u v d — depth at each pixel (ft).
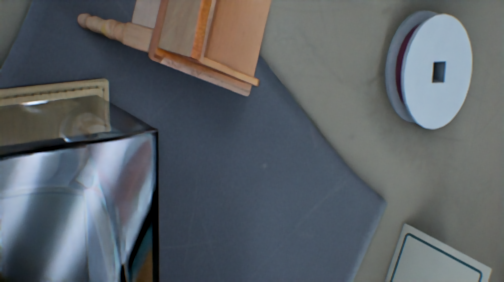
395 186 1.533
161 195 1.286
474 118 1.606
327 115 1.430
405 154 1.533
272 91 1.356
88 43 1.189
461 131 1.594
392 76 1.479
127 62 1.224
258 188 1.372
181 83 1.272
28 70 1.152
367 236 1.506
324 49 1.406
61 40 1.169
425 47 1.455
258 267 1.397
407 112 1.510
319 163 1.427
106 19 1.196
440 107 1.494
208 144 1.313
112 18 1.201
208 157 1.316
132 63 1.228
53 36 1.163
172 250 1.310
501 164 1.664
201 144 1.306
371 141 1.488
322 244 1.458
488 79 1.609
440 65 1.494
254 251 1.388
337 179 1.452
